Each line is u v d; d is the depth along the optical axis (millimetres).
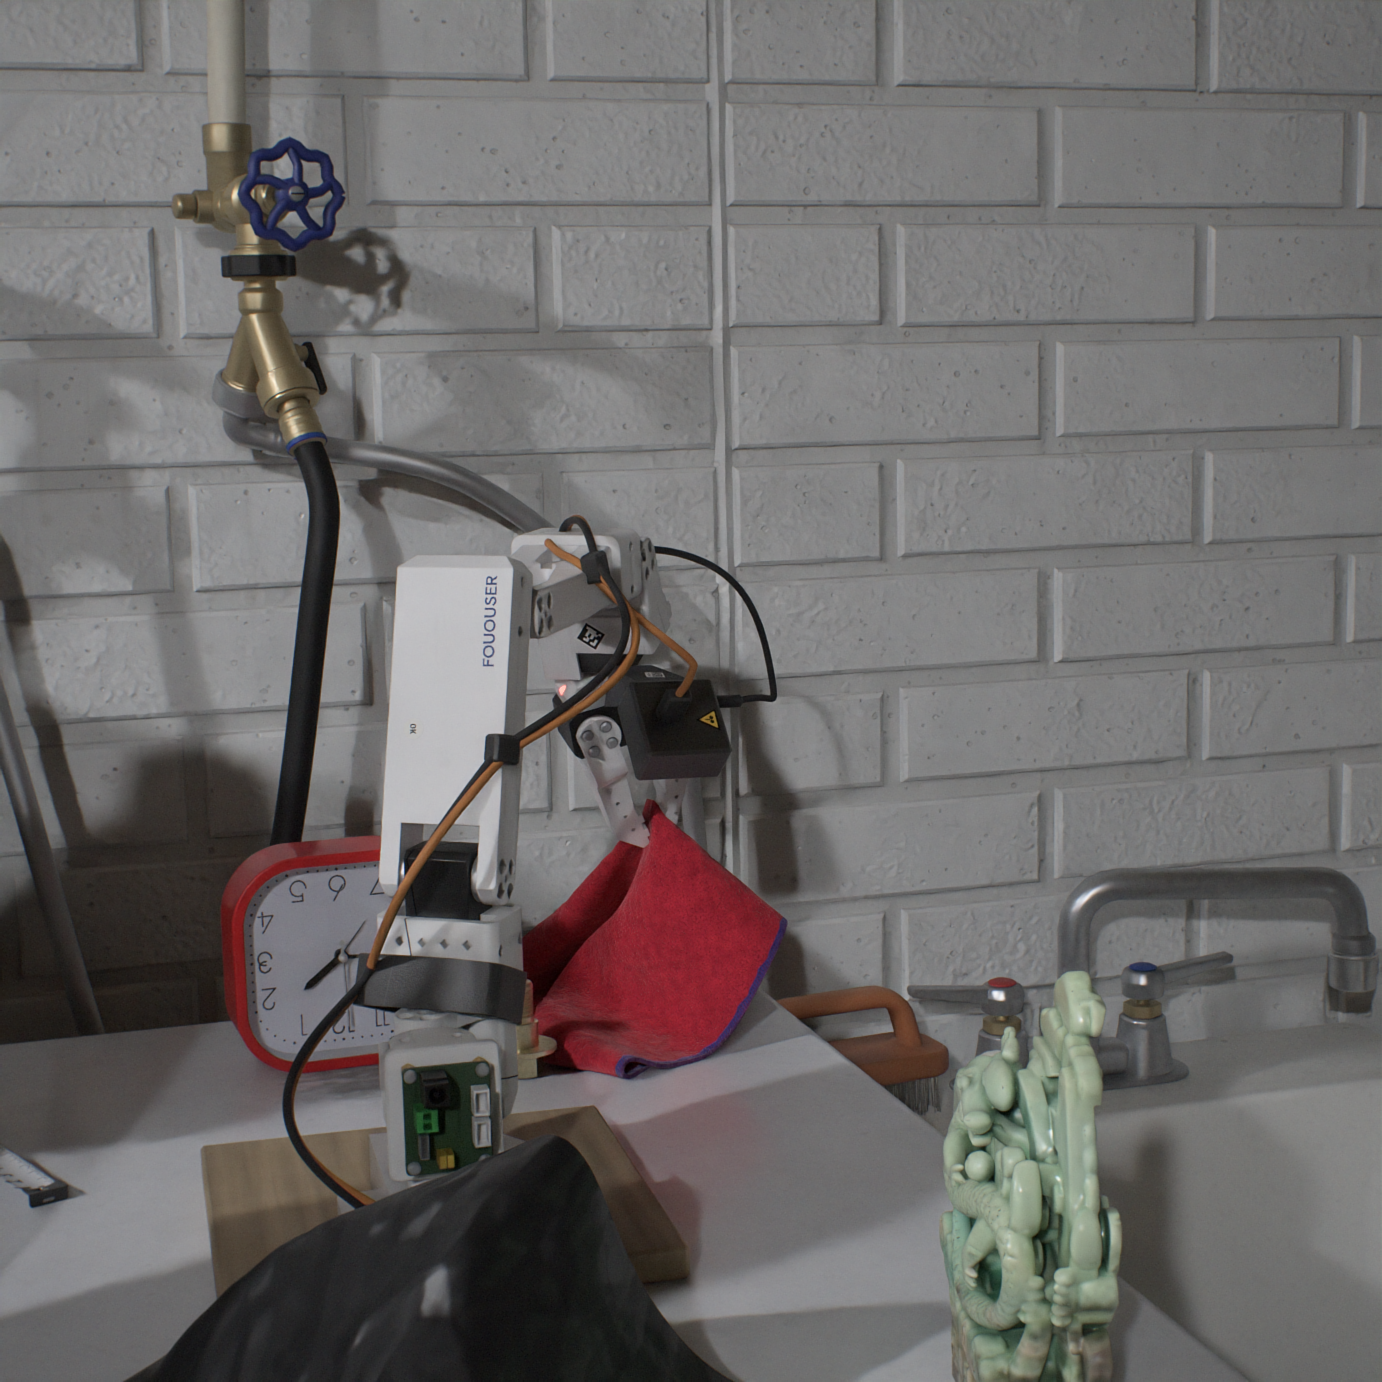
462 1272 712
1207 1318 1489
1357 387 1613
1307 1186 1508
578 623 1117
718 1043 1161
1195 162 1550
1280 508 1606
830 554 1508
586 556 1024
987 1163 744
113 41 1329
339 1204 890
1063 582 1563
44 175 1328
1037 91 1513
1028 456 1543
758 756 1513
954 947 1576
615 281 1439
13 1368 818
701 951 1170
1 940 1384
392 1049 870
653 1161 1014
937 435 1520
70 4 1319
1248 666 1619
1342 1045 1594
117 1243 932
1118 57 1522
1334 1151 1513
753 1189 978
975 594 1544
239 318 1372
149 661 1384
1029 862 1584
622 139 1428
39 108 1322
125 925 1401
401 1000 934
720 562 1489
